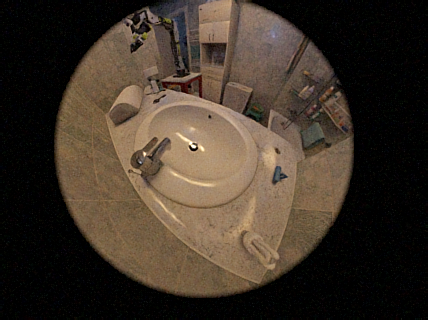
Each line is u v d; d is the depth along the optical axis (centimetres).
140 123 37.5
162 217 18.0
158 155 22.3
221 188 21.7
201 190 21.5
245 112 180.9
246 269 9.7
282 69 78.1
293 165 25.0
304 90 57.9
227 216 18.5
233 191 21.2
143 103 49.0
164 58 157.7
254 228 15.9
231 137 37.3
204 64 128.1
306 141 67.2
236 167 28.5
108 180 13.7
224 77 131.9
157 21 20.7
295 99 77.8
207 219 18.2
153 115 38.9
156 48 49.8
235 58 108.8
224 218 18.2
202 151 44.1
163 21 22.7
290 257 7.3
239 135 32.9
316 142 54.6
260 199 20.2
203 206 19.5
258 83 120.9
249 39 72.1
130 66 44.4
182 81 59.9
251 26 55.6
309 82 51.7
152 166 20.7
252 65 102.8
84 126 15.5
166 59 163.9
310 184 14.9
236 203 20.2
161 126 43.3
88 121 19.3
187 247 13.6
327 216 6.5
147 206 19.2
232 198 20.3
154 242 9.9
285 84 76.7
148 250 7.6
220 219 18.1
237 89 131.2
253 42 72.9
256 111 142.8
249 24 54.5
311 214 10.1
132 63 44.1
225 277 8.0
